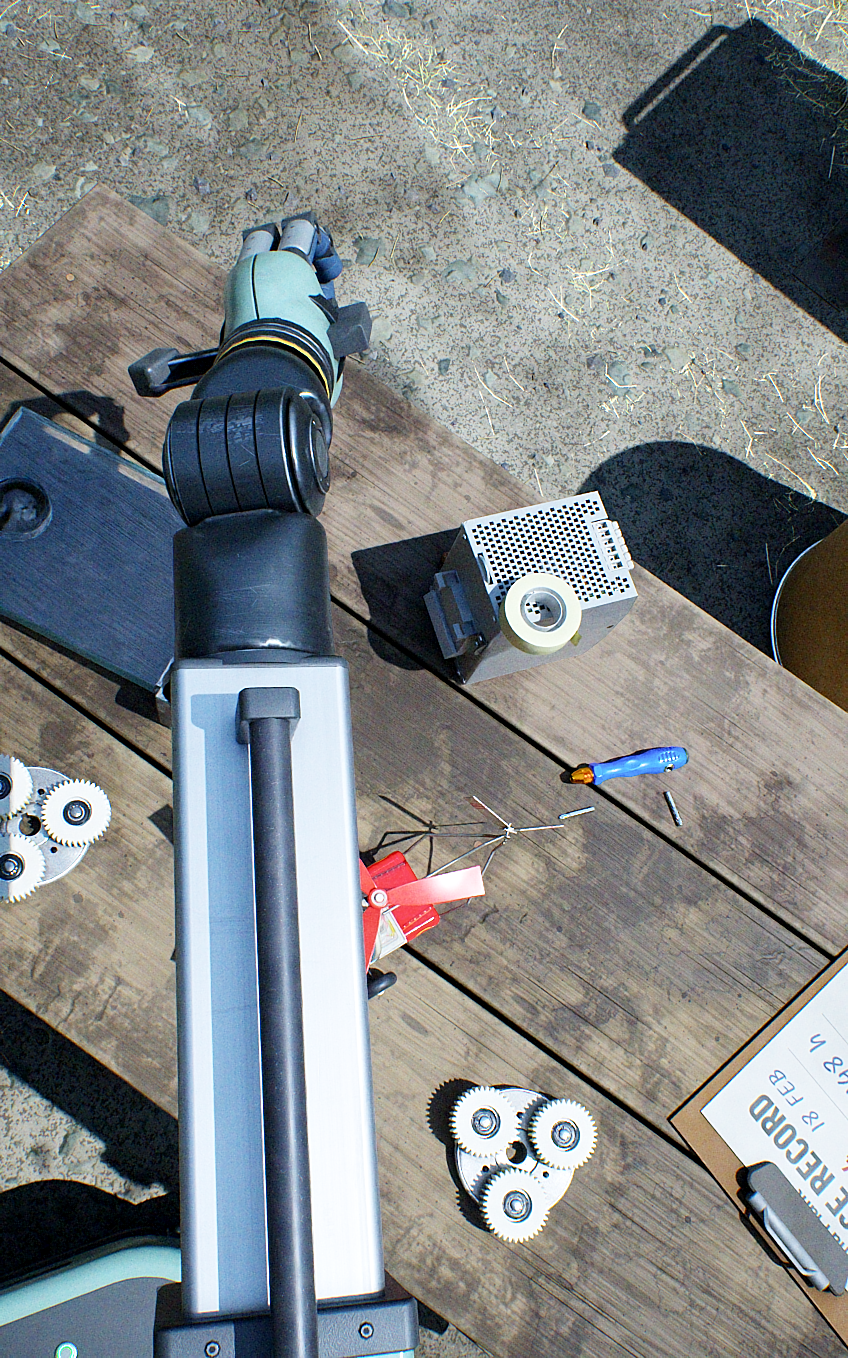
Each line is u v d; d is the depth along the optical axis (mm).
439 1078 897
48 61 2083
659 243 2199
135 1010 874
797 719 1041
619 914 960
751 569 2025
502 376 2053
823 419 2145
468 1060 905
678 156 2269
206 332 1053
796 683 1051
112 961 881
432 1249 861
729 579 2011
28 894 865
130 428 1012
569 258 2153
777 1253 898
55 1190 1558
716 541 2029
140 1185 1577
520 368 2064
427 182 2148
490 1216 849
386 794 956
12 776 882
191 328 1051
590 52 2309
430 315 2064
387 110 2181
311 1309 389
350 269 2064
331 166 2122
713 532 2033
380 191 2124
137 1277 1312
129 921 892
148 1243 1343
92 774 920
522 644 861
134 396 1022
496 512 1050
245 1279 419
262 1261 422
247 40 2173
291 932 421
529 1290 864
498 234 2141
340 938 458
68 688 936
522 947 938
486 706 996
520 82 2256
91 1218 1556
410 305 2063
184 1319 413
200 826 461
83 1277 1305
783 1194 905
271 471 514
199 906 452
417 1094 891
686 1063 933
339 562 1009
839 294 2231
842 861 1008
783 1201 902
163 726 941
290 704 442
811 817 1015
